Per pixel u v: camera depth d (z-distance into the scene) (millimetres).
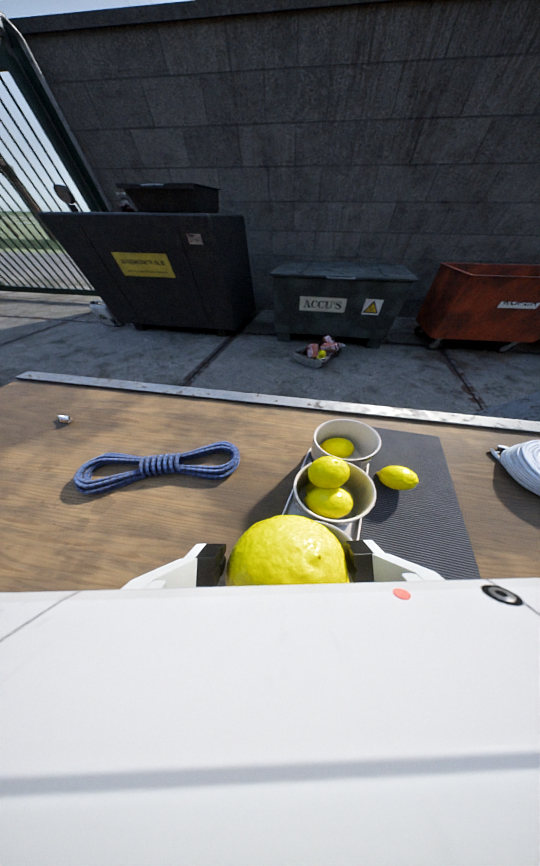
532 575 324
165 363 1705
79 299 2985
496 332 1672
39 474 442
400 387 1491
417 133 1461
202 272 1579
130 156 1755
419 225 1853
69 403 610
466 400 1390
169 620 50
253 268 2344
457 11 1127
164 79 1427
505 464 451
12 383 680
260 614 52
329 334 1852
